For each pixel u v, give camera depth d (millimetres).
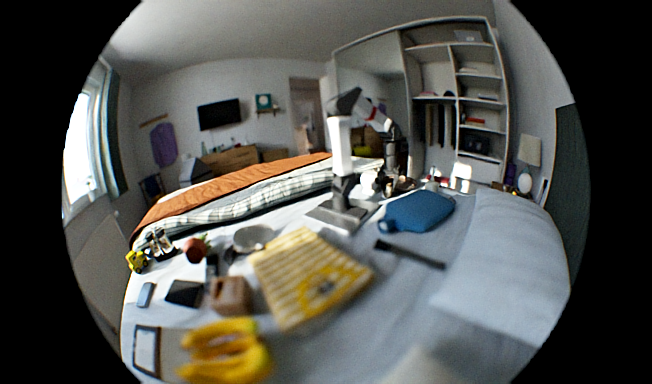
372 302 276
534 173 466
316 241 429
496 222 245
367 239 469
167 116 1527
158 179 1687
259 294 313
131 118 1025
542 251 93
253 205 650
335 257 366
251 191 736
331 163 1157
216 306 221
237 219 655
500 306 104
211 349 136
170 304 226
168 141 1642
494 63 706
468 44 688
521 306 68
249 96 2348
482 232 252
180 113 1678
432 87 1658
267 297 278
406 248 405
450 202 501
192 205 668
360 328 226
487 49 575
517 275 113
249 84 2266
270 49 1953
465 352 104
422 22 858
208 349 133
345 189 557
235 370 113
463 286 179
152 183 1434
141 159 1385
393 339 190
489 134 1261
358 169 917
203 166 1585
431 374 73
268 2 784
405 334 193
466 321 163
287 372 148
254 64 2168
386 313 246
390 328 213
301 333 216
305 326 229
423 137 1734
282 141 3010
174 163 1839
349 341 204
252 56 2032
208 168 1665
